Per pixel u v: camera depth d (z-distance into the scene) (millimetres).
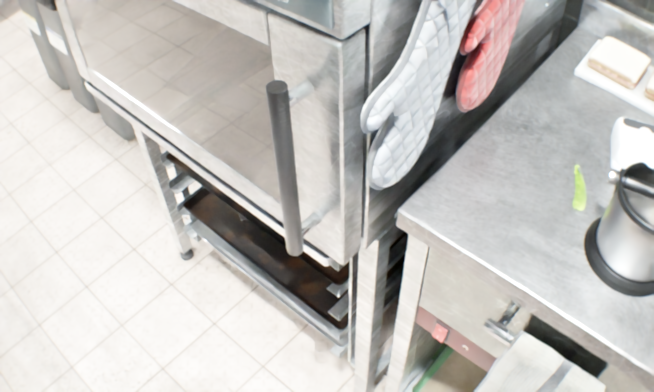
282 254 1536
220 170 1010
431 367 1419
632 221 655
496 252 783
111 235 1993
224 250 1678
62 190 2152
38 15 2242
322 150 740
